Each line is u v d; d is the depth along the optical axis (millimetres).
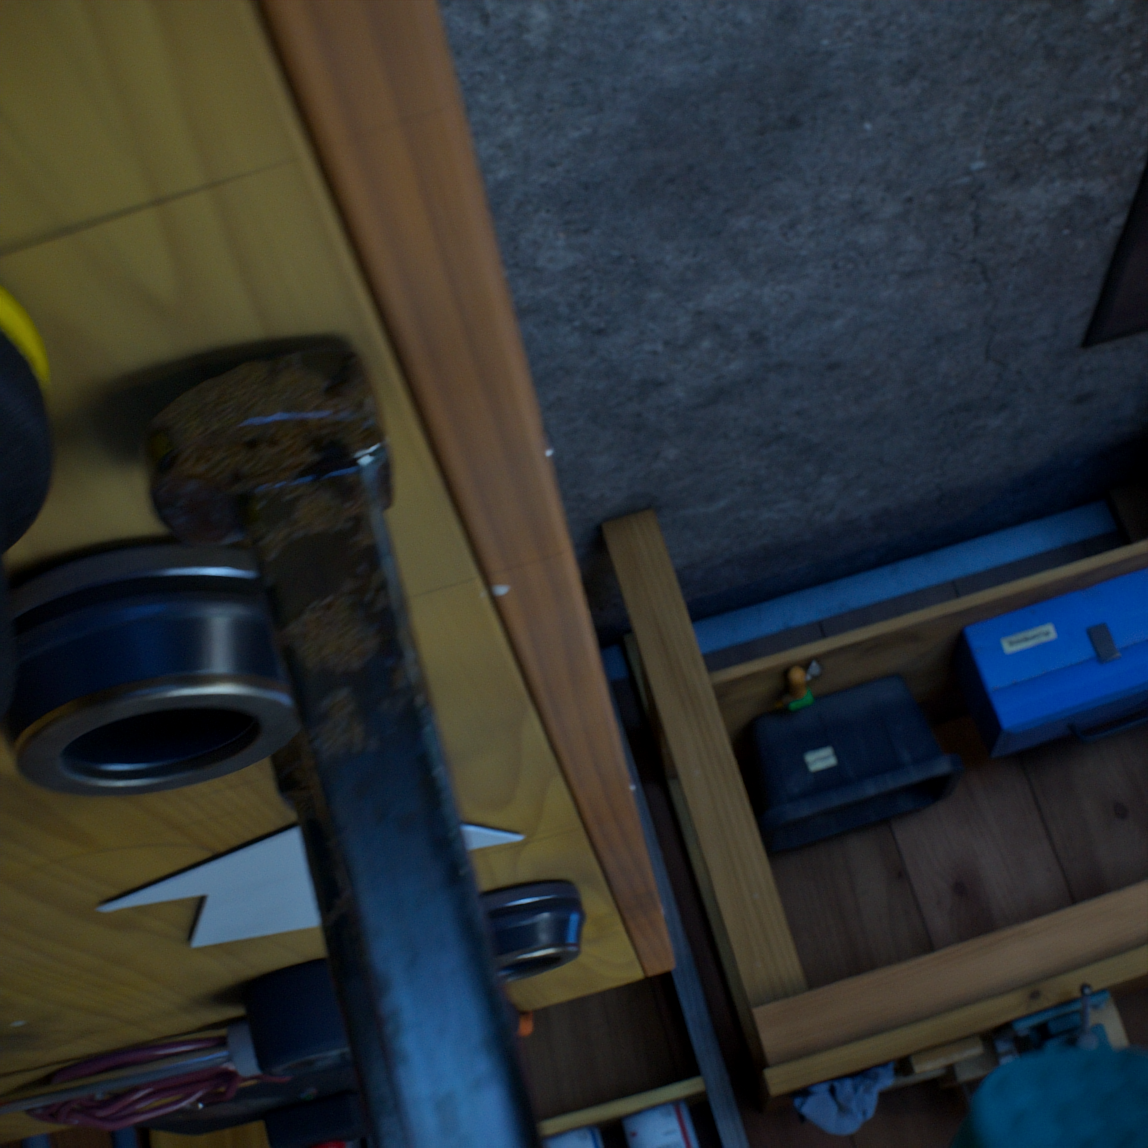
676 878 2891
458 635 336
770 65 1617
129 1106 775
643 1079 2752
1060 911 2189
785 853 2889
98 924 475
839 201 1885
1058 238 2103
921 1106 2682
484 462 269
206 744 291
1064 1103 103
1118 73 1783
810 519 2773
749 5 1523
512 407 254
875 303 2136
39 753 261
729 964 2776
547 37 1492
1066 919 2184
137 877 439
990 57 1696
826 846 2886
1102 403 2659
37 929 463
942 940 2795
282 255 202
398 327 225
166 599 254
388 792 197
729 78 1620
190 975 575
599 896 634
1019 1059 108
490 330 232
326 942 329
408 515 279
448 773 200
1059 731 2594
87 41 159
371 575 210
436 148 191
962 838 2864
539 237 1792
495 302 226
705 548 2762
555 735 419
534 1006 877
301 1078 1148
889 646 2540
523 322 1946
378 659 205
